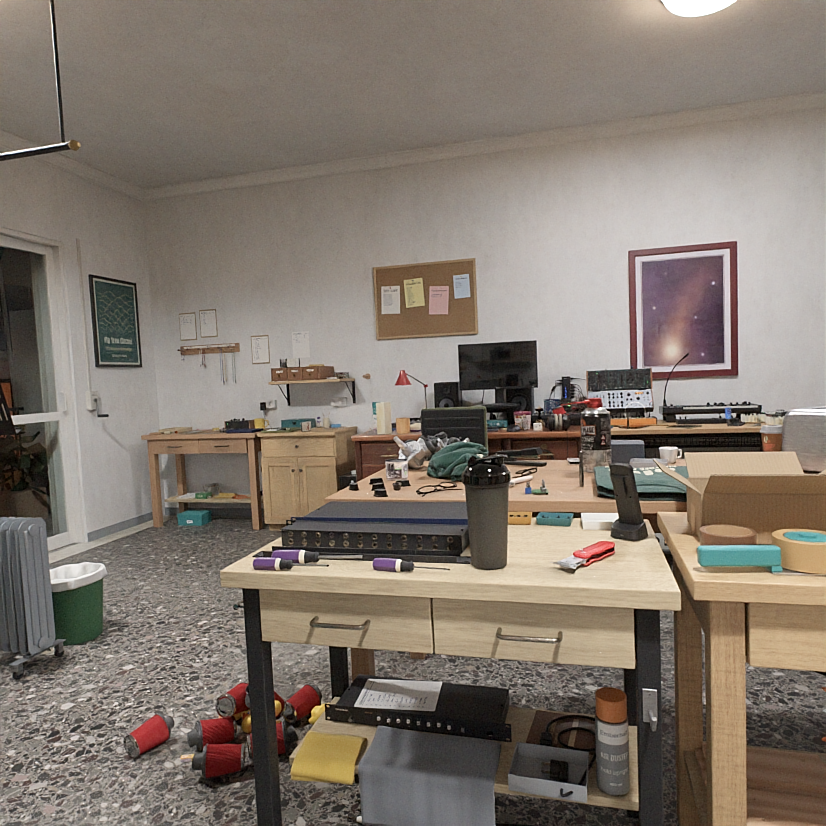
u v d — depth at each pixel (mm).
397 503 1670
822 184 3991
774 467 1381
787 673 2220
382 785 1390
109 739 1990
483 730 1493
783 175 4044
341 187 4825
